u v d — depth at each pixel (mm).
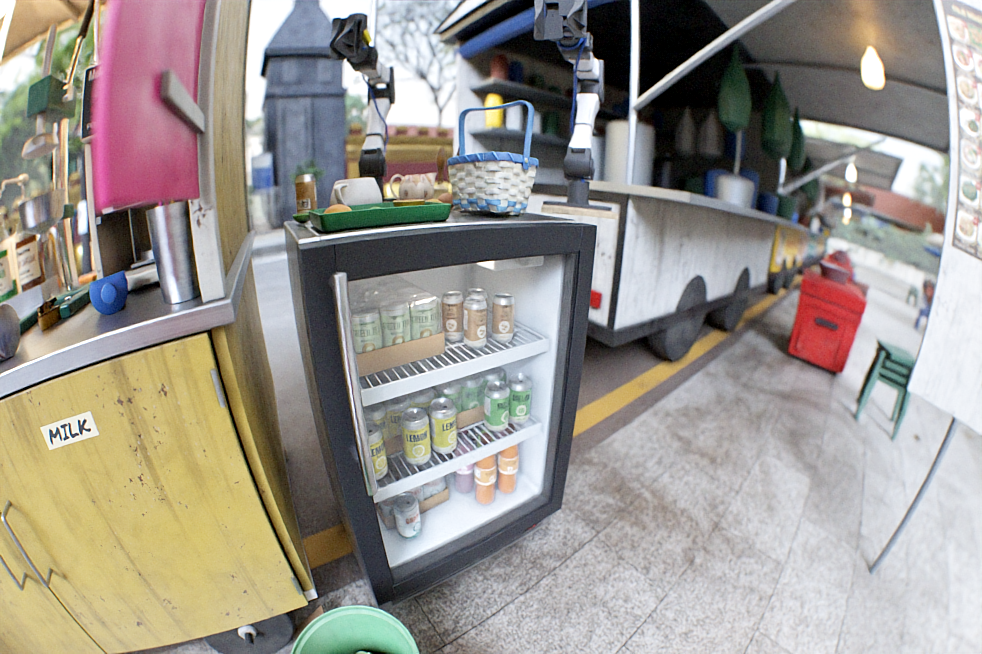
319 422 759
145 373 327
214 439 410
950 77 269
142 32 95
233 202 659
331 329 508
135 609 354
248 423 451
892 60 772
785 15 995
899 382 1394
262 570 508
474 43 2045
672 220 1702
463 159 717
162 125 165
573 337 832
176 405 364
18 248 282
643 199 1510
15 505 180
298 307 665
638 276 1664
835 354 2074
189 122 236
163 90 150
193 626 438
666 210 1644
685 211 1756
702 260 2042
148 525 362
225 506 442
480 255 618
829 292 2009
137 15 81
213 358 385
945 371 528
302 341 737
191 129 256
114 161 98
